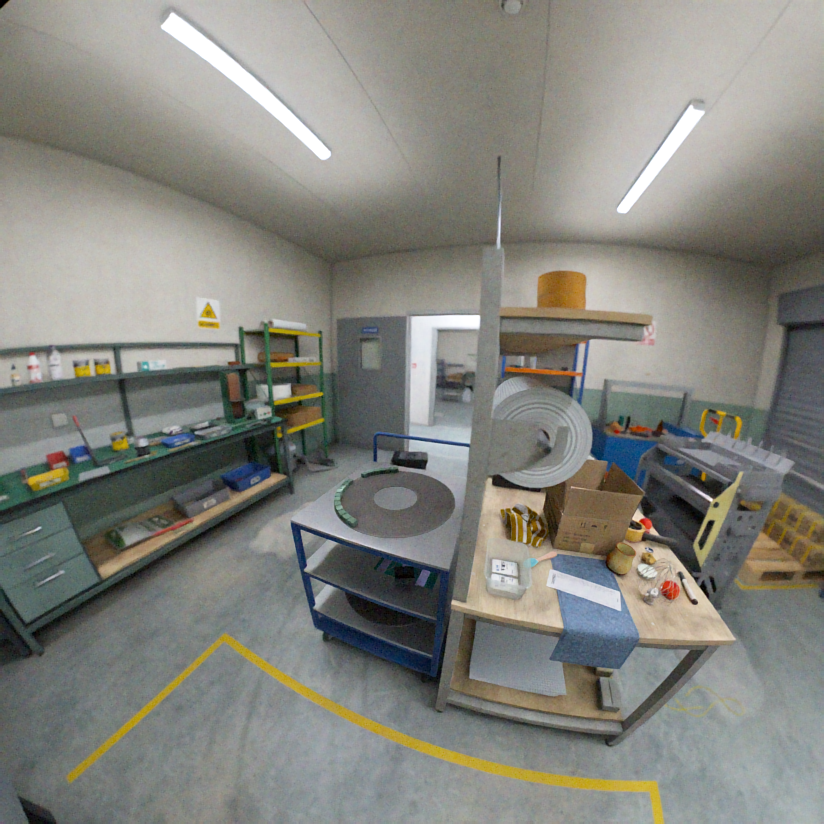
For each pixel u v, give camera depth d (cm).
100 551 111.0
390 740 69.2
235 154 124.9
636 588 60.1
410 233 267.9
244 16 41.3
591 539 75.4
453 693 77.8
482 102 97.6
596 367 276.0
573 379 284.7
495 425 48.8
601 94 77.2
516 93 88.7
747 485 84.0
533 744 65.2
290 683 86.7
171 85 61.3
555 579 66.9
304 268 307.1
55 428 101.8
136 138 83.9
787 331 161.4
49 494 71.8
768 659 64.0
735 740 40.3
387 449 385.9
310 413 302.4
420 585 91.6
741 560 91.2
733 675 66.0
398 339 342.1
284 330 243.7
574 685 74.9
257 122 102.5
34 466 89.2
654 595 52.7
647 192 142.6
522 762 59.4
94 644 72.1
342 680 91.6
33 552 62.4
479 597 62.7
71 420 111.2
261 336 263.4
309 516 93.0
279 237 259.1
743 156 75.0
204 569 142.0
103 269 115.4
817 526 98.2
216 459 226.9
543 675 79.7
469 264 296.6
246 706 73.0
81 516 116.7
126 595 106.2
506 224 234.4
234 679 82.7
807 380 141.0
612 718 59.6
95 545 114.0
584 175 143.8
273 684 84.8
